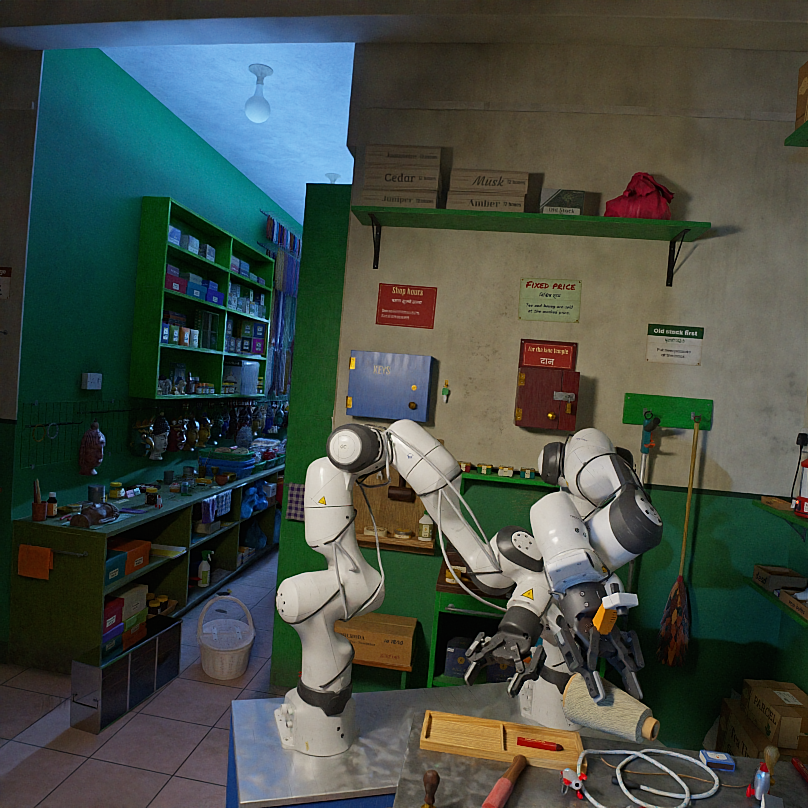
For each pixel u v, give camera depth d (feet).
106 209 10.998
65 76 9.588
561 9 7.293
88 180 10.426
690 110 7.680
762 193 7.622
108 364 11.502
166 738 7.948
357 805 3.981
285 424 21.744
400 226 8.277
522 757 3.537
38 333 9.599
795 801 3.370
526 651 3.645
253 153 15.020
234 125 13.346
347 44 9.700
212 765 7.483
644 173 7.405
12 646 9.438
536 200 8.041
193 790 6.987
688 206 7.761
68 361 10.370
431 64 8.191
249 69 10.702
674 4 7.098
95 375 10.953
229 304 15.388
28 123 9.107
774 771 3.660
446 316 8.258
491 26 7.667
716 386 7.774
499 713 5.089
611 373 7.963
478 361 8.212
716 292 7.741
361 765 4.238
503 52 8.046
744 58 7.602
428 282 8.280
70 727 7.960
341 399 8.502
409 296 8.315
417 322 8.309
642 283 7.873
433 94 8.199
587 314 7.987
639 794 3.376
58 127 9.567
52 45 8.879
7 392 9.277
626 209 7.350
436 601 7.125
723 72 7.646
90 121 10.309
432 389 8.313
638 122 7.821
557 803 3.259
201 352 15.152
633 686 2.873
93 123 10.392
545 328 8.071
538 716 4.991
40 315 9.606
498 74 8.065
